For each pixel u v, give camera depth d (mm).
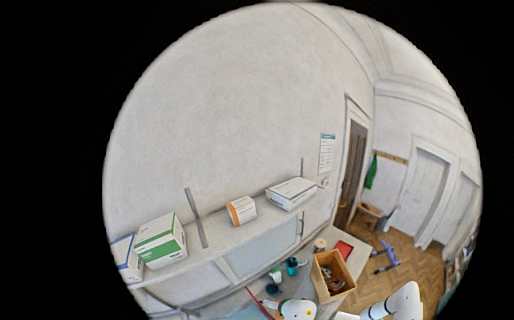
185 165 293
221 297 550
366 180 2280
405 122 1312
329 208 1298
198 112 255
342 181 1269
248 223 396
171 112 180
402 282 1045
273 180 609
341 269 647
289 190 495
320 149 797
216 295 503
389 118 1542
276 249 817
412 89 783
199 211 380
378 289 1130
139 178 154
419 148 1345
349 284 530
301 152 680
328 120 755
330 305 570
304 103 553
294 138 604
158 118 150
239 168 457
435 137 877
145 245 113
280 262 926
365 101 1226
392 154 1785
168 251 175
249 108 380
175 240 193
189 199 334
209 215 413
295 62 385
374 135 1939
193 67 137
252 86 339
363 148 1656
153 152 181
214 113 298
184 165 290
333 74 601
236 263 581
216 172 391
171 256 183
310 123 644
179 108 196
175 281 296
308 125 639
